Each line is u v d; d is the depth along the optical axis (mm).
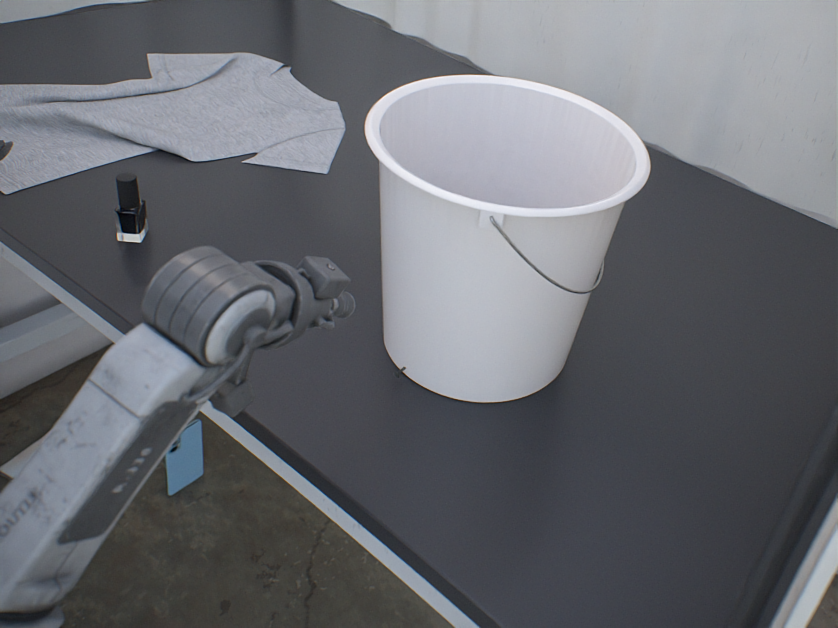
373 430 798
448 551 704
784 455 857
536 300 768
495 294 753
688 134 1365
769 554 467
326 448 773
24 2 1421
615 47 1403
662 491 792
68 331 1707
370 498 735
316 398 822
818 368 983
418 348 826
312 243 1033
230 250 997
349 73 1471
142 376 549
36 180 1055
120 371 552
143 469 577
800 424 899
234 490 1660
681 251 1149
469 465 781
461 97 897
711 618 694
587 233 742
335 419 803
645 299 1042
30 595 538
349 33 1624
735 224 1234
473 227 708
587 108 884
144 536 1560
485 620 671
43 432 1719
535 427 832
